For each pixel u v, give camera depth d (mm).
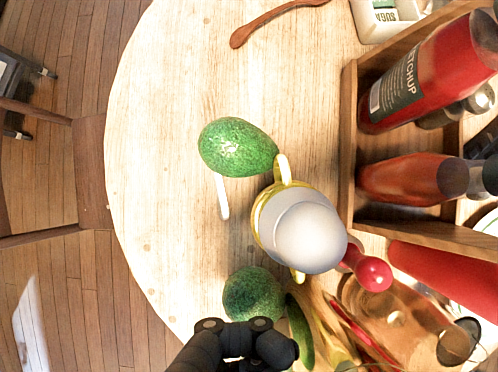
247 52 259
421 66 139
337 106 262
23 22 974
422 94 146
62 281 1036
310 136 263
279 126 263
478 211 268
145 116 262
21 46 981
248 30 242
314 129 263
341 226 104
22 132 1002
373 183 204
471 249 130
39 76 990
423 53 137
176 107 262
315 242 96
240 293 184
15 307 1044
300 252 99
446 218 248
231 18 257
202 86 261
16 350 1057
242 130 184
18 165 1010
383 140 256
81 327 1047
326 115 262
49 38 981
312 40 258
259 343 113
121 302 1040
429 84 137
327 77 260
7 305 1044
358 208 259
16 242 399
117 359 1054
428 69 133
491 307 129
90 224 560
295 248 101
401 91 165
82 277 1035
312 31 258
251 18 257
